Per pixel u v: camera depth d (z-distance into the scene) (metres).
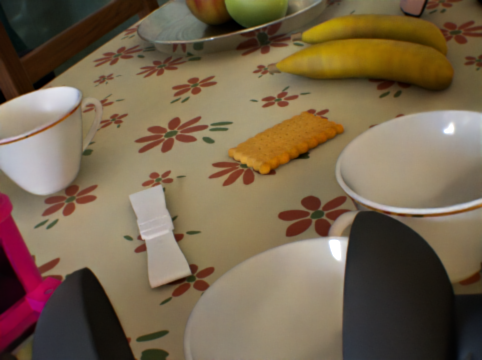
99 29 1.059
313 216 0.408
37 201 0.518
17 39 1.367
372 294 0.081
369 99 0.530
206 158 0.510
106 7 1.077
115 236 0.444
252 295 0.275
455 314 0.088
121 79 0.724
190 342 0.242
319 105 0.542
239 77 0.640
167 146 0.546
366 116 0.505
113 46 0.849
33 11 1.555
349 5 0.758
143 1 1.154
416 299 0.082
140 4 1.151
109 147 0.573
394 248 0.086
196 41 0.701
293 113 0.541
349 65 0.554
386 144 0.349
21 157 0.484
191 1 0.782
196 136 0.548
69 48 1.000
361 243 0.086
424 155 0.352
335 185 0.432
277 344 0.281
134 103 0.650
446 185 0.353
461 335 0.086
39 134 0.475
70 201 0.504
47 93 0.547
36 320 0.189
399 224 0.094
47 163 0.495
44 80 1.366
